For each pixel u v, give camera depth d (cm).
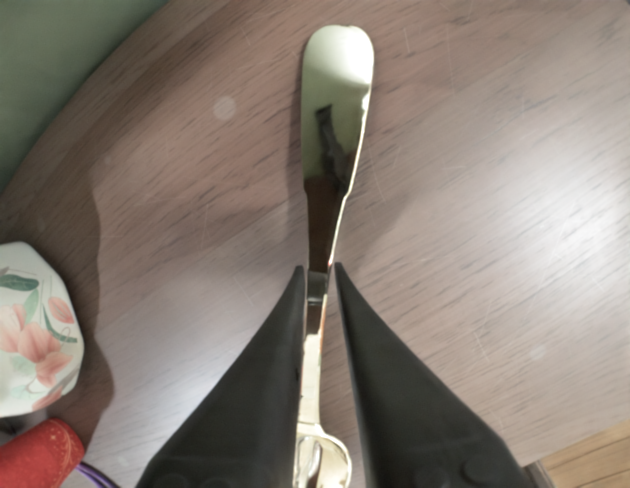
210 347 19.1
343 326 10.6
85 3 14.5
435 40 14.4
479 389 16.5
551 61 13.4
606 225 14.0
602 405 15.2
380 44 15.0
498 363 16.1
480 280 15.8
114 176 18.7
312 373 15.3
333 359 17.8
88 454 23.9
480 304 15.9
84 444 23.7
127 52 17.4
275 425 5.2
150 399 20.8
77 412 23.0
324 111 15.1
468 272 15.8
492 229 15.3
